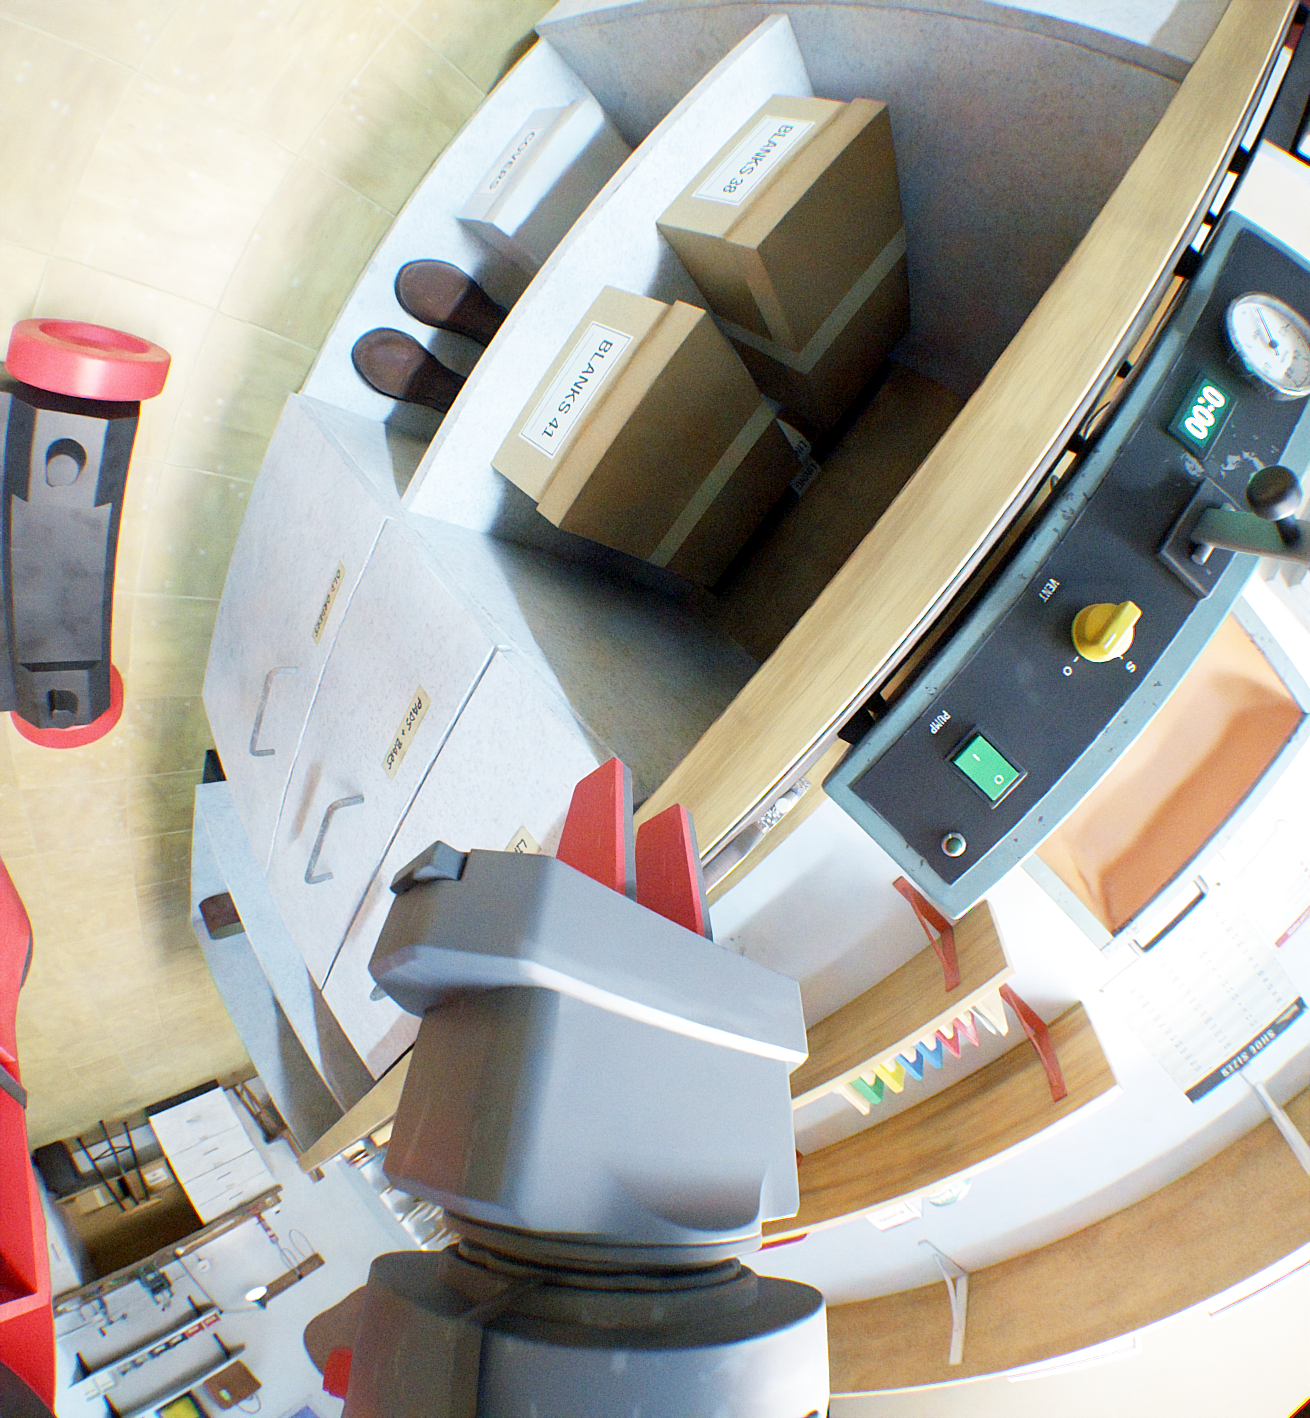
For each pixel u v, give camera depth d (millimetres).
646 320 339
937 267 428
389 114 371
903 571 180
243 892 749
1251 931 433
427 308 532
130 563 564
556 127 380
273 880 547
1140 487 185
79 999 930
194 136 248
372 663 385
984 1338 413
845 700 194
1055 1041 575
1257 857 442
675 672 499
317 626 438
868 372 530
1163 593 184
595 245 321
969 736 243
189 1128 1757
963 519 166
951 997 557
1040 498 619
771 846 872
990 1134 520
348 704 408
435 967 75
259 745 539
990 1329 425
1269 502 102
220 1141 1826
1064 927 631
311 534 450
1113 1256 381
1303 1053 317
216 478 599
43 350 228
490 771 316
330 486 430
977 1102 610
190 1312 1026
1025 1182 594
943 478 168
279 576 495
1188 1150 415
